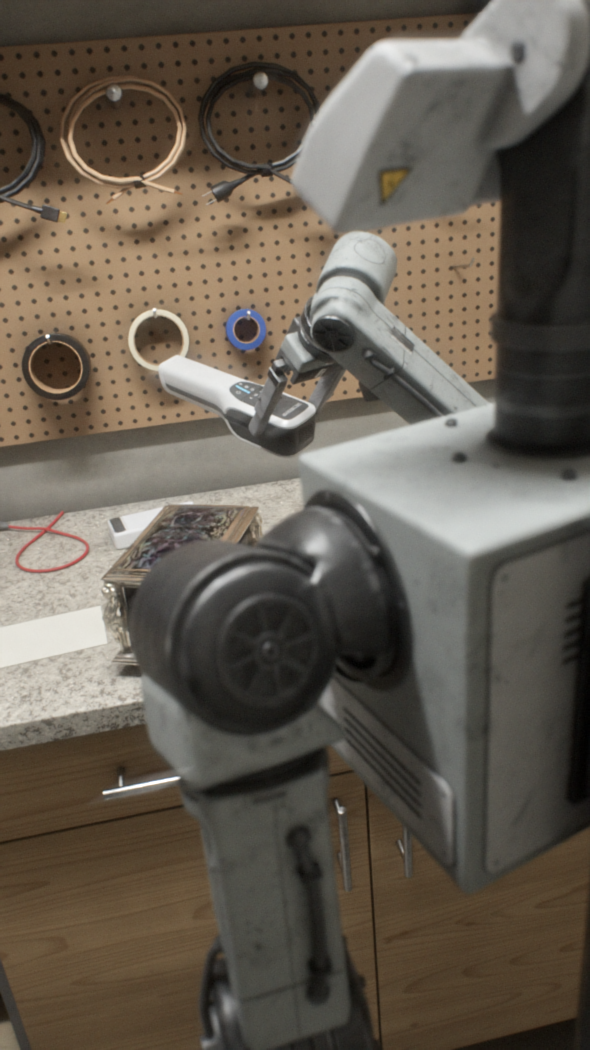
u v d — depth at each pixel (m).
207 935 1.107
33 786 0.955
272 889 0.418
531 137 0.392
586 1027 0.440
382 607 0.409
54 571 1.212
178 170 1.214
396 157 0.373
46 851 0.997
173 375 1.032
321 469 0.454
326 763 0.429
